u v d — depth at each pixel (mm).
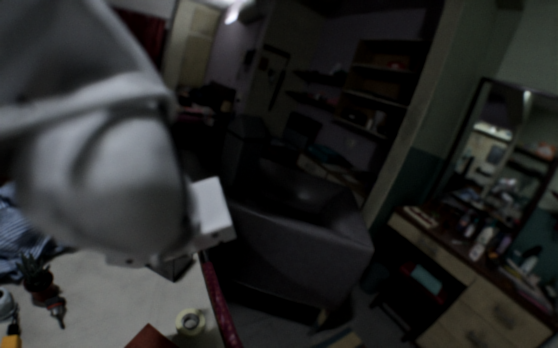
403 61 1702
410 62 1645
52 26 55
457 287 1207
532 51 881
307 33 2632
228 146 2320
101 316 276
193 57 5211
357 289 1485
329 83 2530
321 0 2454
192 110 3031
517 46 955
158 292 370
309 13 2505
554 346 473
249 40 2821
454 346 854
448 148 1391
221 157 2431
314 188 1356
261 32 2483
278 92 2847
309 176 1407
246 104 2703
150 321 310
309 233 802
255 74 2573
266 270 885
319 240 802
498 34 1047
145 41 4490
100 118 68
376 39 1663
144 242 97
